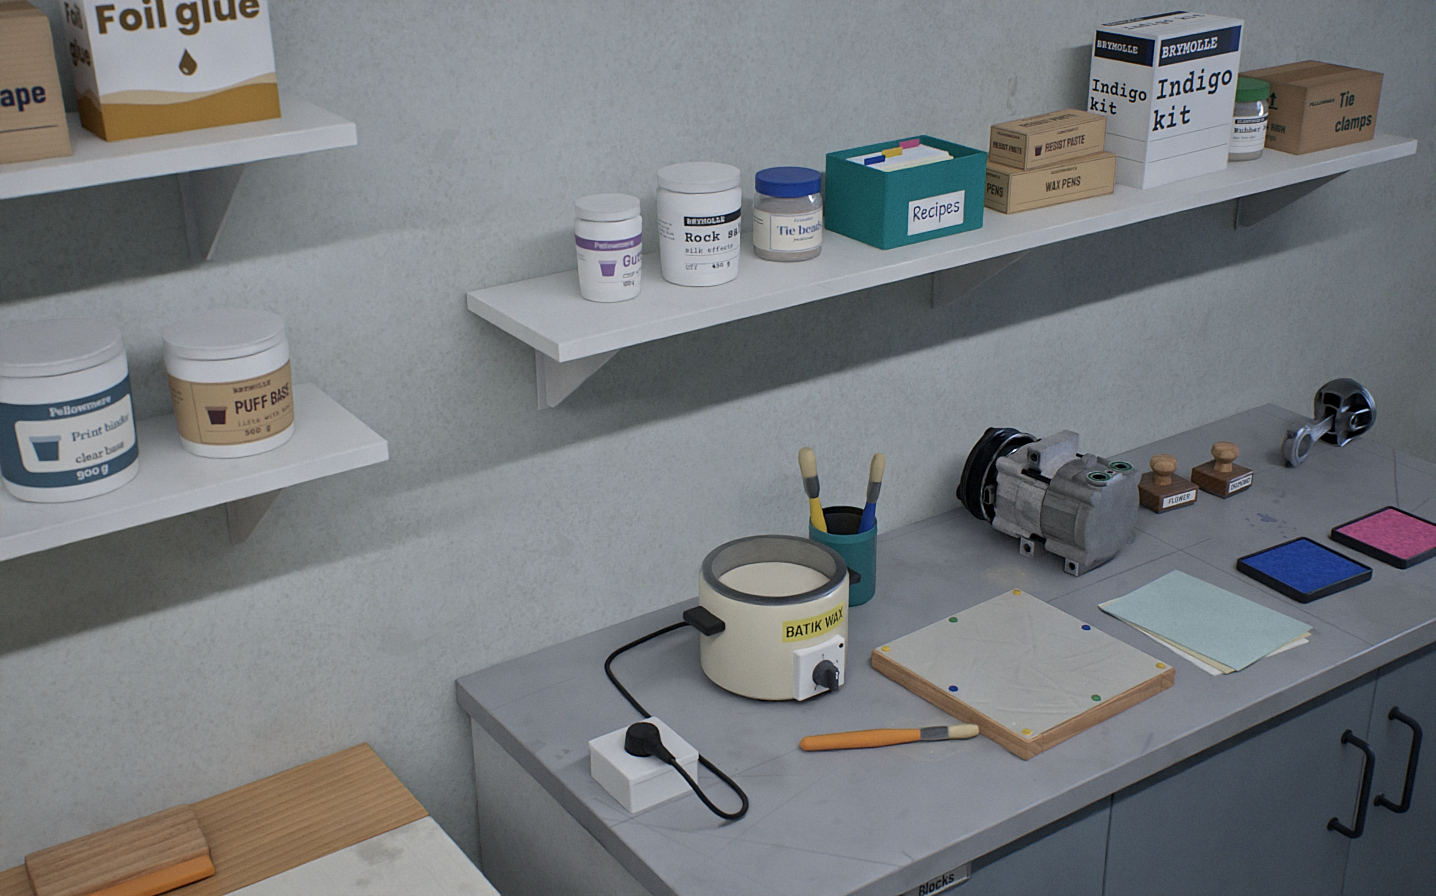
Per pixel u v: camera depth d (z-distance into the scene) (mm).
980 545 2225
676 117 1860
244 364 1505
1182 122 2104
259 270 1647
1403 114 2607
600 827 1699
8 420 1427
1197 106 2111
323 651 1834
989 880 1739
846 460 2185
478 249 1776
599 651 1990
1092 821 1809
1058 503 2110
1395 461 2449
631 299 1750
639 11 1790
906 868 1622
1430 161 2688
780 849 1644
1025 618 1997
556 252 1831
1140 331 2431
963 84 2082
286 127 1436
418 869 1688
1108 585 2121
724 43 1863
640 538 2033
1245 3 2321
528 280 1813
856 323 2114
